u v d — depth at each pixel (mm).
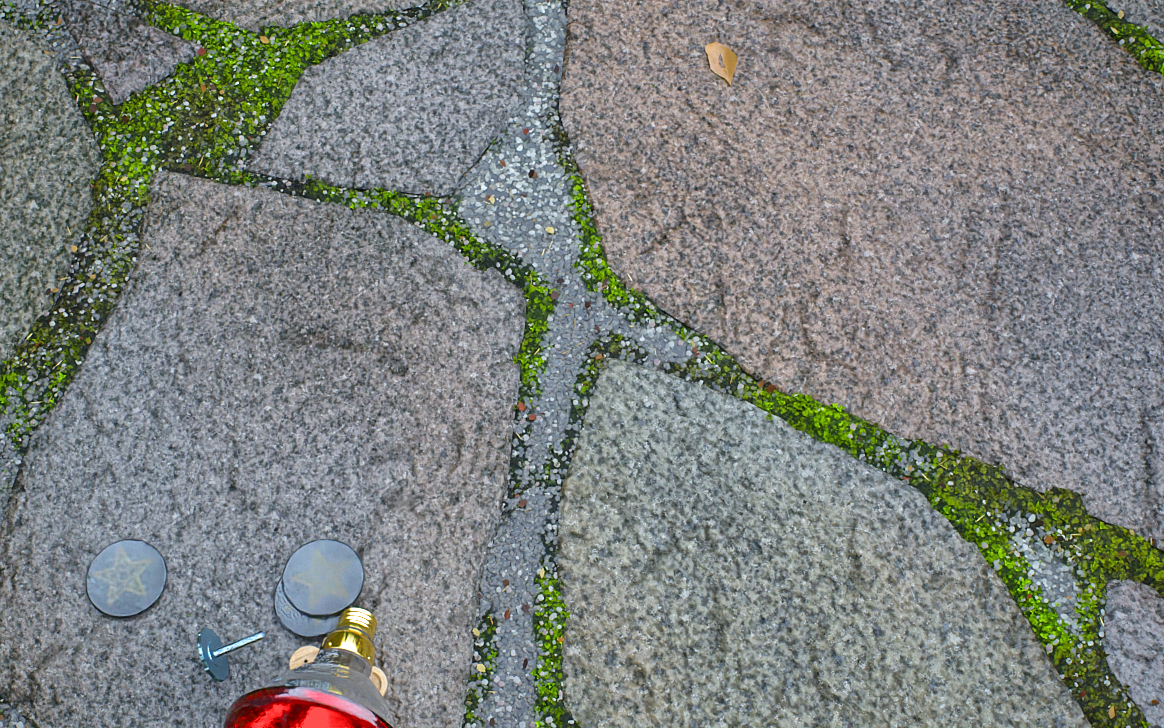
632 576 1088
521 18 1269
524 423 1135
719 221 1196
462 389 1143
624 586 1085
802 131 1227
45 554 1093
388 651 1067
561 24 1269
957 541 1098
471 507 1107
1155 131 1227
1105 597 1084
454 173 1213
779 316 1164
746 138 1224
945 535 1099
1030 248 1187
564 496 1112
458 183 1213
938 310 1166
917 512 1106
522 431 1132
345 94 1241
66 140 1225
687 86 1243
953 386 1142
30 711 1051
